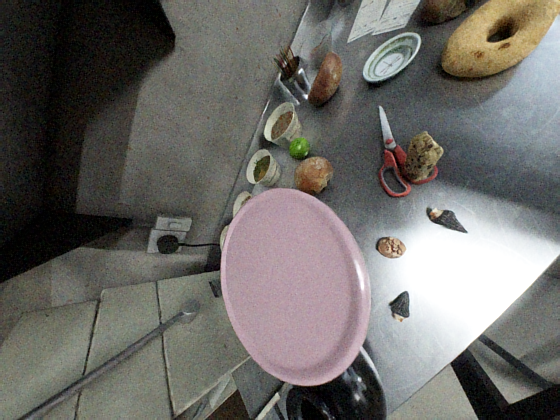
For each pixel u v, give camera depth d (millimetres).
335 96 354
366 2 326
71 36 189
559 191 143
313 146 379
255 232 199
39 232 205
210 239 532
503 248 165
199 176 403
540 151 154
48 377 165
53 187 243
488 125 184
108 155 271
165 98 286
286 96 447
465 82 204
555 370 467
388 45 269
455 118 207
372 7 315
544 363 485
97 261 336
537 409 136
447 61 203
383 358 225
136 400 183
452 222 187
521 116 166
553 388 138
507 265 161
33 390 151
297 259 147
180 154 350
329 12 404
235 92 363
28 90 159
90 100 228
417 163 187
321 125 371
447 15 217
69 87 208
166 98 287
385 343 227
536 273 147
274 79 411
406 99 253
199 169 395
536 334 508
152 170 328
